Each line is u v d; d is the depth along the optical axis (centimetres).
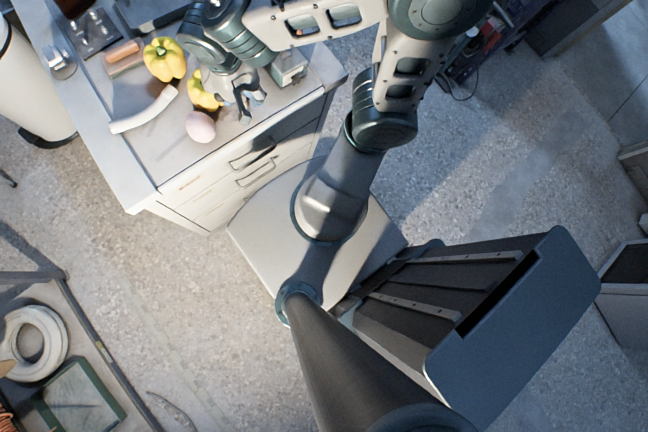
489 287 29.1
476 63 165.8
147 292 130.0
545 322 28.0
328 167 58.2
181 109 68.1
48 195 130.3
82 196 133.1
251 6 29.8
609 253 176.4
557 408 150.0
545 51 194.7
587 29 176.8
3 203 125.7
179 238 137.2
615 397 157.2
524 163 177.9
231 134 68.9
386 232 65.8
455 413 9.4
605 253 175.8
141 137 65.3
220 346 130.7
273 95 72.6
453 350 26.0
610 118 202.3
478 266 35.2
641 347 150.0
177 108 68.0
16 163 130.2
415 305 36.1
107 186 136.1
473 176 169.7
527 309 28.0
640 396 160.2
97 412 107.9
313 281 61.1
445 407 9.7
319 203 56.1
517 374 26.5
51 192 130.9
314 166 66.1
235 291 136.6
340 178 58.1
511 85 189.2
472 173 170.0
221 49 37.5
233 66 46.4
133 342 124.7
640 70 221.5
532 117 186.8
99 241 130.7
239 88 51.9
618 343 164.7
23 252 123.4
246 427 125.3
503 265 31.2
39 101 109.5
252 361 131.6
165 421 120.2
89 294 125.4
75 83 64.5
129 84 67.2
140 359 123.8
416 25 28.2
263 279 59.6
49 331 104.1
